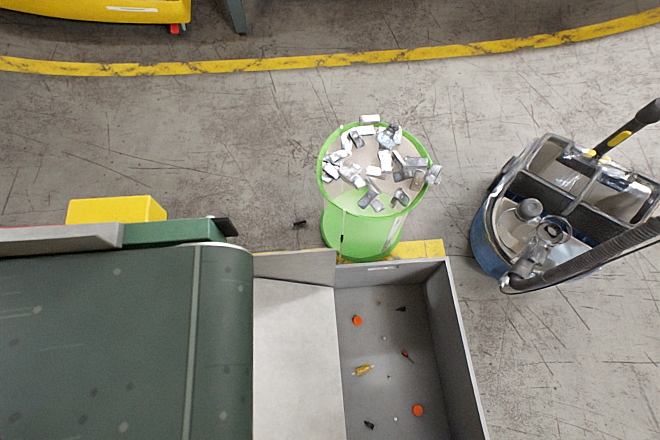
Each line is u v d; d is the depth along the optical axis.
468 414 1.081
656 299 1.439
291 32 1.937
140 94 1.791
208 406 0.527
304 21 1.964
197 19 1.965
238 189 1.609
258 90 1.803
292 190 1.607
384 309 1.407
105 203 0.683
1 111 1.740
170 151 1.678
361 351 1.352
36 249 0.582
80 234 0.548
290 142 1.697
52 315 0.566
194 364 0.541
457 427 1.185
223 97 1.788
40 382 0.535
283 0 2.017
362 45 1.905
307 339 0.920
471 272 1.472
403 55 1.880
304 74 1.839
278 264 0.802
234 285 0.609
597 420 1.295
